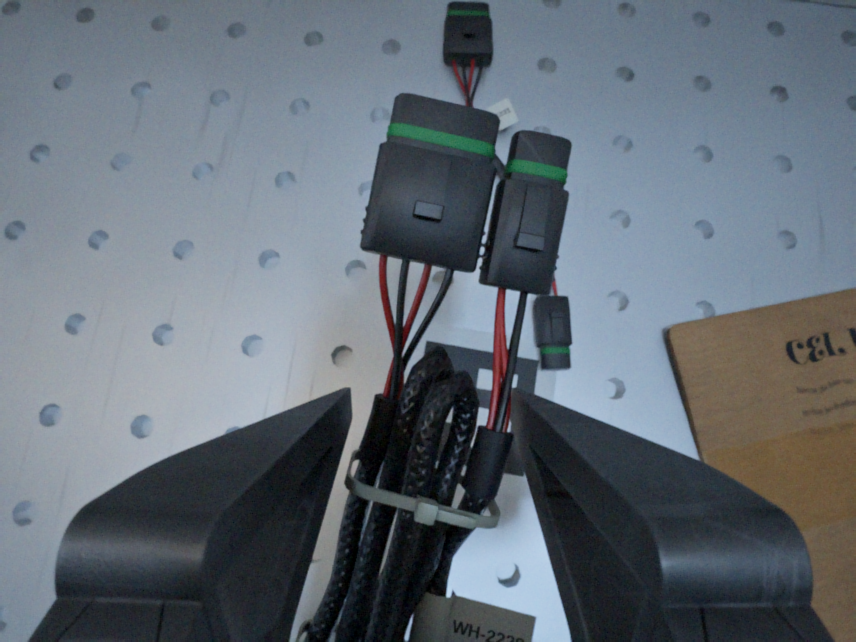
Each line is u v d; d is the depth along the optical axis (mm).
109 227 316
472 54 335
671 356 304
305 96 339
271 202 321
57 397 292
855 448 288
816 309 302
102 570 68
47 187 321
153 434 289
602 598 100
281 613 99
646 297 312
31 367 296
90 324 302
